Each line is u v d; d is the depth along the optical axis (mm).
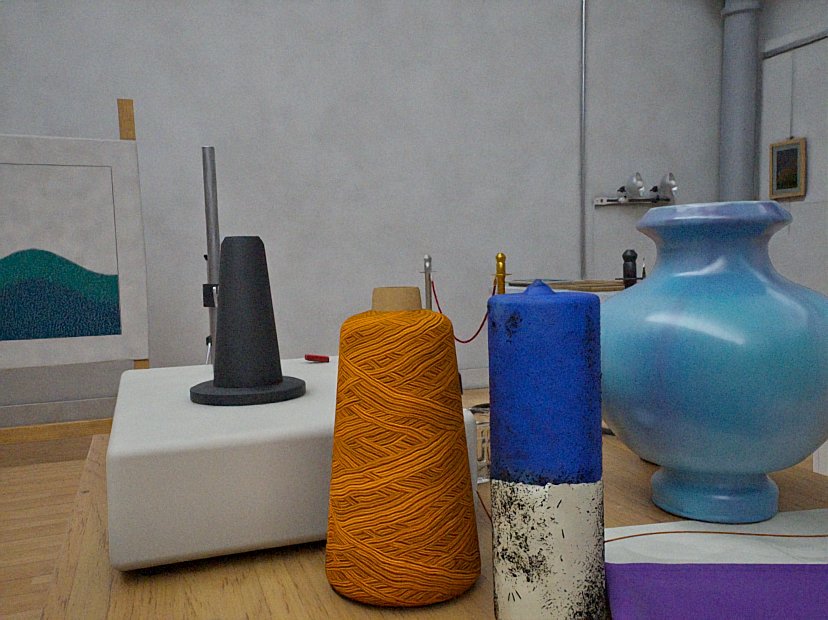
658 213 577
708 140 6119
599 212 5873
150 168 4882
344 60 5210
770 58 5544
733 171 5606
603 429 838
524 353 397
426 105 5404
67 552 552
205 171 761
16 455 4105
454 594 448
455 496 451
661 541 538
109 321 3913
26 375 4747
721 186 5690
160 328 4958
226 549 505
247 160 5057
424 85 5390
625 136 5897
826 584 465
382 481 439
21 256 3780
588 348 400
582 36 5716
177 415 569
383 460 439
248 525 508
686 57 6009
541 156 5697
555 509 399
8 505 3269
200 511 498
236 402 597
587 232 5853
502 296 413
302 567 507
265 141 5084
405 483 438
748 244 561
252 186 5076
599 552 413
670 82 5982
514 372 401
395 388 439
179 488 493
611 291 4060
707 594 447
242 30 5000
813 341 513
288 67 5101
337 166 5239
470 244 5570
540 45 5637
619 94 5858
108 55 4775
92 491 693
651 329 536
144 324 3966
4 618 2247
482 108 5532
